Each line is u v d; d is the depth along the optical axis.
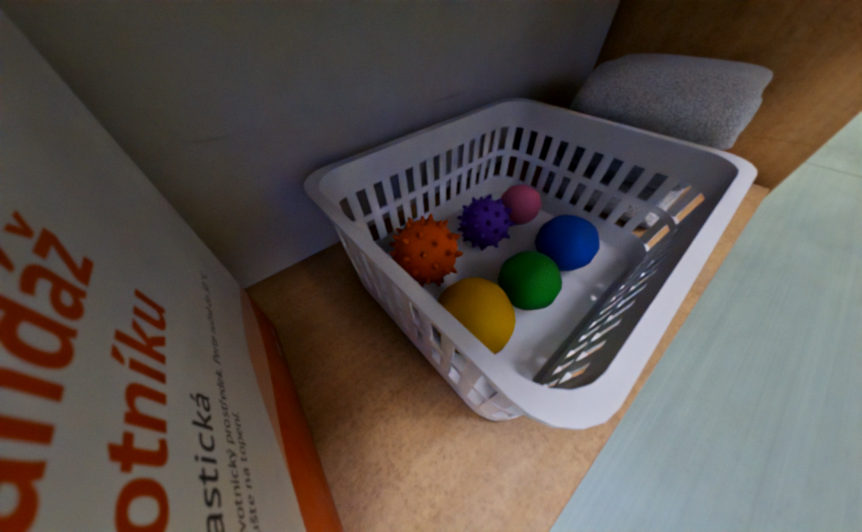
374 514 0.177
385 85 0.278
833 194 0.545
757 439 0.272
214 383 0.111
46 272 0.064
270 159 0.250
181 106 0.193
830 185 0.567
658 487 0.249
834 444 0.267
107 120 0.175
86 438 0.055
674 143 0.253
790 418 0.283
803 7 0.328
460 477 0.189
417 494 0.184
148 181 0.148
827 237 0.463
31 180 0.073
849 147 0.676
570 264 0.277
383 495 0.184
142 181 0.141
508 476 0.189
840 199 0.534
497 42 0.338
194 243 0.169
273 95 0.223
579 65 0.483
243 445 0.109
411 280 0.148
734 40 0.378
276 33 0.202
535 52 0.391
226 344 0.141
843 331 0.347
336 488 0.187
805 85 0.351
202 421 0.092
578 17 0.407
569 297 0.286
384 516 0.177
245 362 0.153
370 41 0.246
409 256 0.254
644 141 0.269
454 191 0.364
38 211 0.070
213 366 0.117
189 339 0.109
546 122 0.333
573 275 0.306
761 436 0.273
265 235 0.290
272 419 0.150
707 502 0.241
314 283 0.312
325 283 0.311
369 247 0.167
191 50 0.180
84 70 0.159
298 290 0.306
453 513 0.177
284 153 0.254
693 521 0.233
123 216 0.107
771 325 0.355
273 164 0.254
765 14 0.350
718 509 0.238
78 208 0.085
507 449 0.199
